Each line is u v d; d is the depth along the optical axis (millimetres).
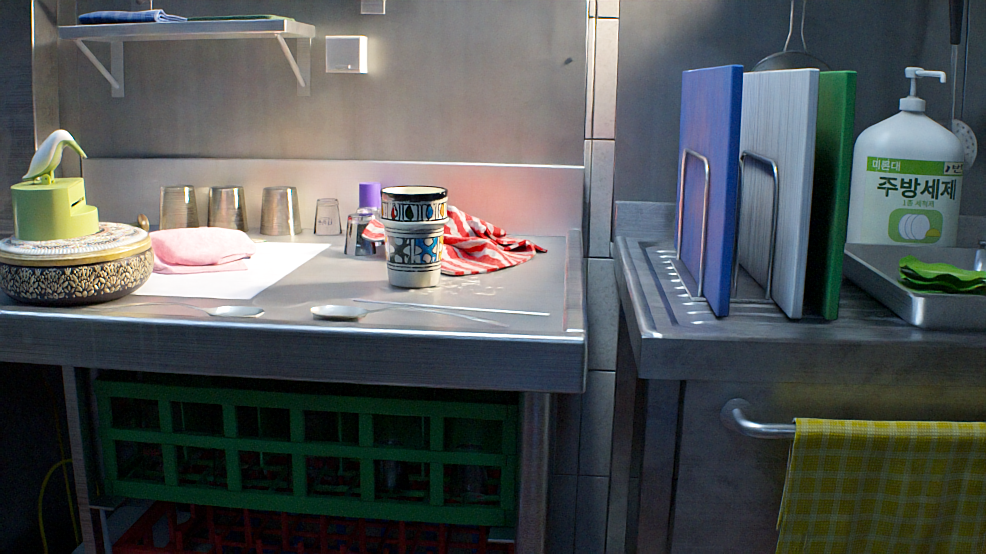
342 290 1121
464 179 1541
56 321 921
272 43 1541
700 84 1194
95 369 1603
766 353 929
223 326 906
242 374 915
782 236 1061
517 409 997
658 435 979
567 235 1493
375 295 1098
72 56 1574
